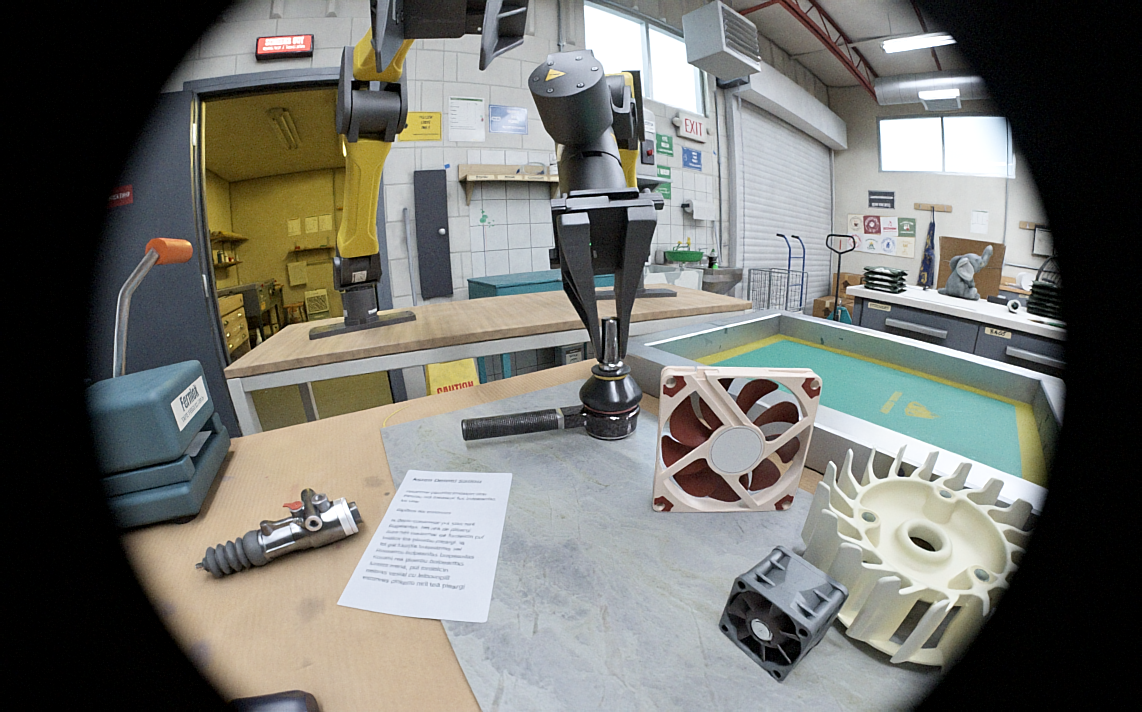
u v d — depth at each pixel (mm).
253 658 105
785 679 107
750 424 197
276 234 4773
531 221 2238
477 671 122
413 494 242
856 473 215
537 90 233
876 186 3808
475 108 1864
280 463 266
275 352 488
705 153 2877
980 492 131
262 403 2521
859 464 213
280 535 165
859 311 1343
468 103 1834
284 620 130
